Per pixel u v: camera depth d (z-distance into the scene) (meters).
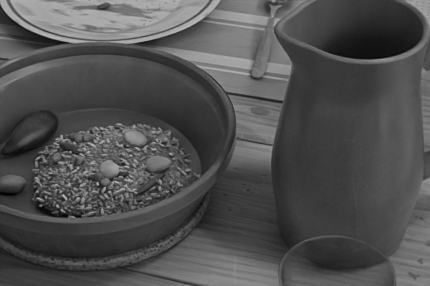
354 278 0.856
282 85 1.054
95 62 0.990
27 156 0.948
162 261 0.871
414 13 0.796
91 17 1.139
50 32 1.092
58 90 0.990
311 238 0.848
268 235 0.894
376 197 0.810
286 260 0.872
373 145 0.786
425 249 0.881
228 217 0.912
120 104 0.999
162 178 0.895
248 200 0.928
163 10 1.150
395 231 0.850
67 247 0.839
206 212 0.916
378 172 0.799
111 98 0.998
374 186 0.804
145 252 0.867
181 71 0.969
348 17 0.829
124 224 0.810
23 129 0.947
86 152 0.906
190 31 1.130
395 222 0.839
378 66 0.746
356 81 0.755
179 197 0.823
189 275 0.859
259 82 1.058
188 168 0.914
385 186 0.808
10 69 0.967
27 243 0.852
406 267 0.866
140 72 0.986
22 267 0.866
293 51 0.770
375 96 0.765
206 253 0.878
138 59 0.987
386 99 0.769
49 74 0.984
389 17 0.819
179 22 1.109
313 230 0.840
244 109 1.029
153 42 1.114
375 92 0.762
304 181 0.816
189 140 0.964
